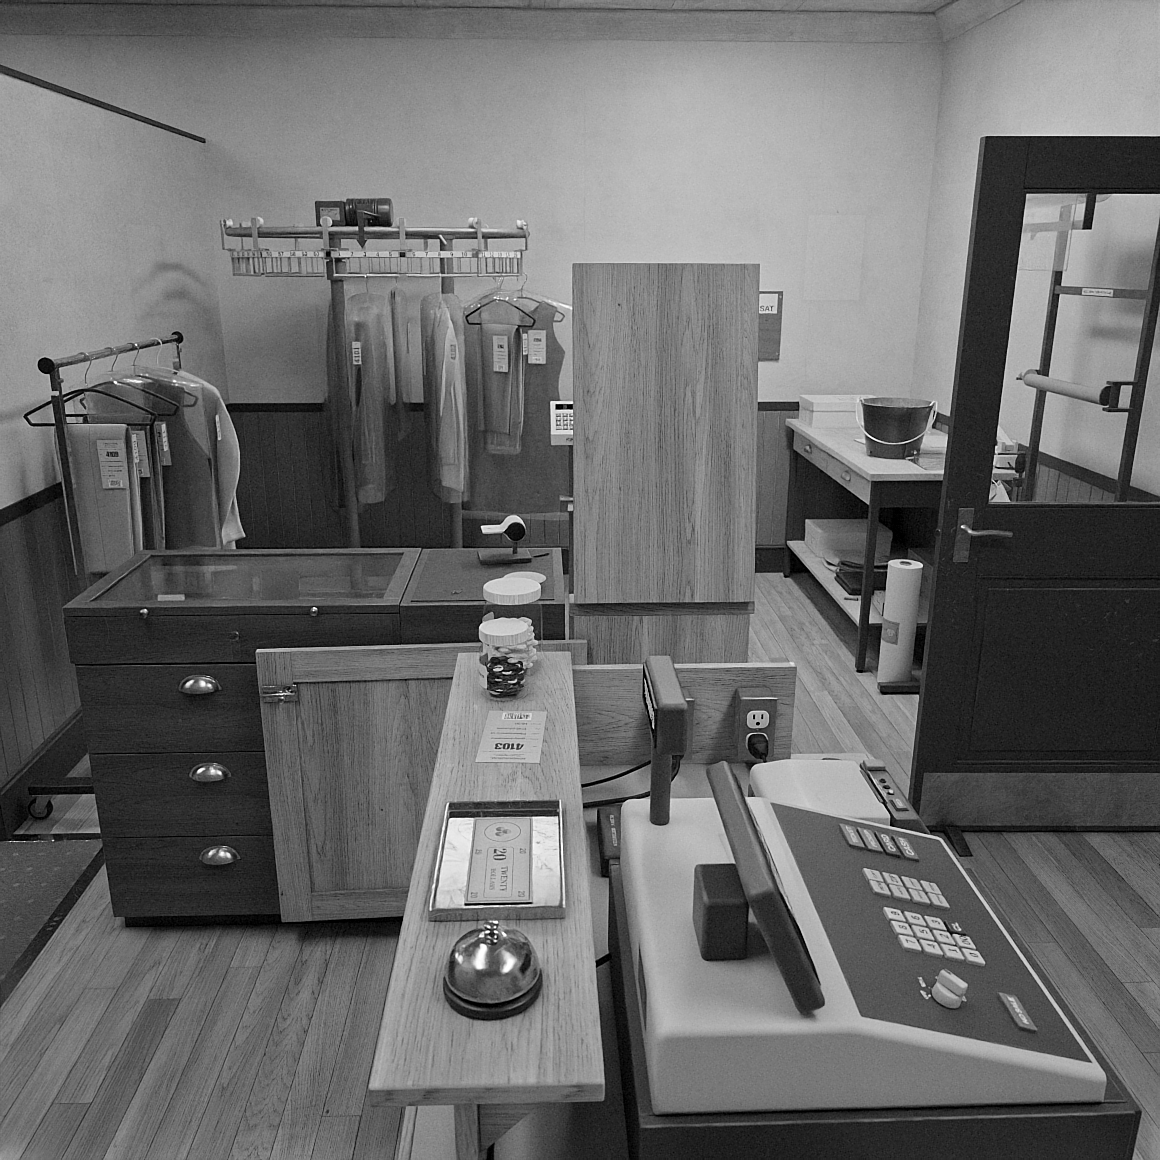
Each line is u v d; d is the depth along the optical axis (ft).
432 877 3.370
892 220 17.586
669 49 16.673
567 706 4.661
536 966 2.821
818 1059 2.651
